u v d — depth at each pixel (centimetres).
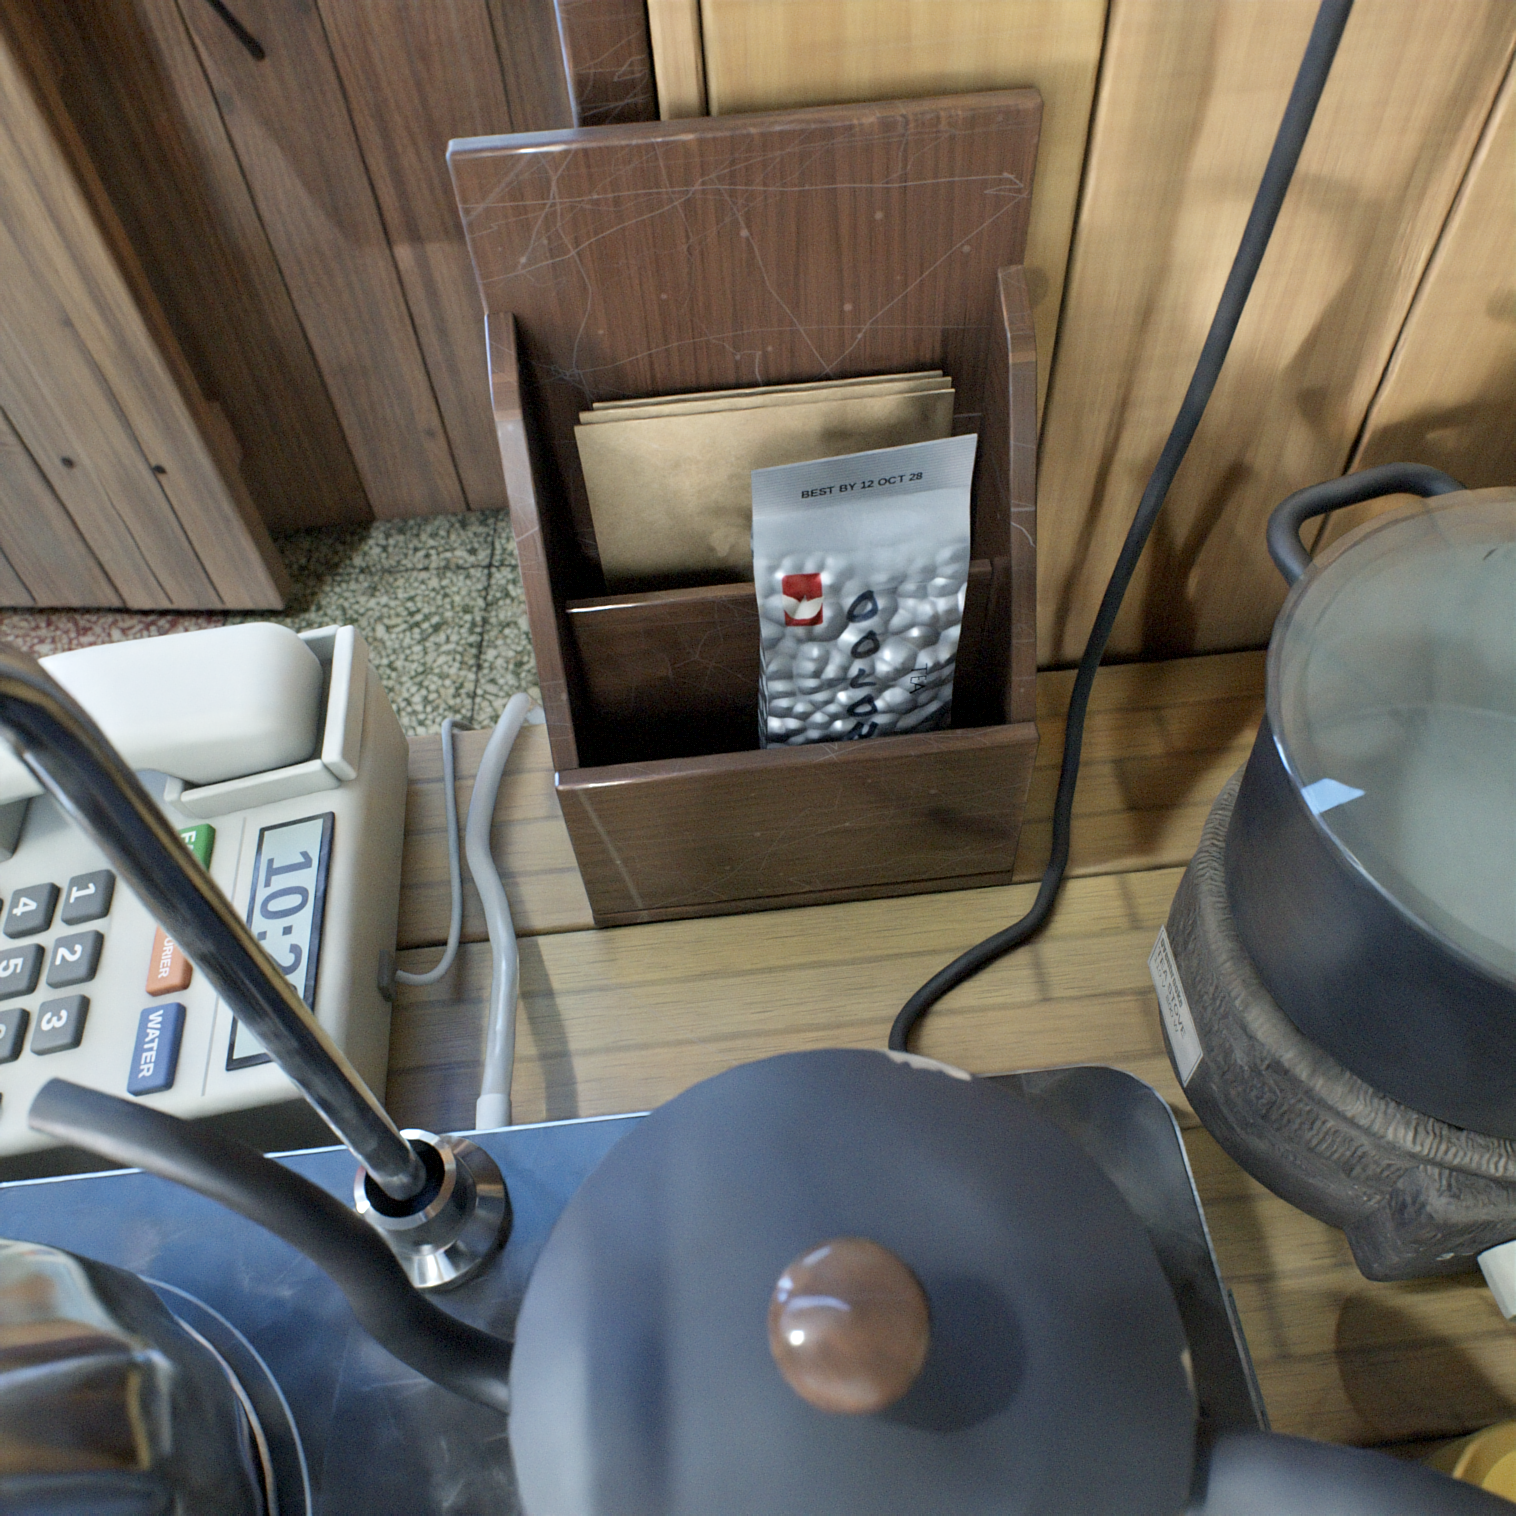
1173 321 40.9
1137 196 37.3
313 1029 26.7
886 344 38.2
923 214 35.0
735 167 33.5
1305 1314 38.8
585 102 34.7
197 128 122.1
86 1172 40.7
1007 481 38.0
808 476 34.6
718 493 40.8
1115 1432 18.9
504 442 36.2
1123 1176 36.7
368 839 43.8
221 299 136.3
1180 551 49.3
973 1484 18.3
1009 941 45.3
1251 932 34.5
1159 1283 20.2
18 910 43.0
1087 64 34.1
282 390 145.9
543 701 39.5
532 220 34.1
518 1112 43.1
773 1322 17.5
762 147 33.1
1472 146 37.2
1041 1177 21.0
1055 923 46.4
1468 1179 33.3
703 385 38.8
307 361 143.3
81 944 41.7
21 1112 39.2
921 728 41.3
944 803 42.7
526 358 37.4
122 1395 27.3
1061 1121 37.6
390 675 148.4
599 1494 18.7
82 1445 25.9
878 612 37.7
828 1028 44.5
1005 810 43.4
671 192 33.8
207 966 23.4
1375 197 38.1
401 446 153.7
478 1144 37.8
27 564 146.0
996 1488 18.3
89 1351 27.3
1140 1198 36.3
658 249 35.1
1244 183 37.4
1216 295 40.3
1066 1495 18.3
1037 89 33.3
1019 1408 18.9
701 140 32.8
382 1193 37.1
